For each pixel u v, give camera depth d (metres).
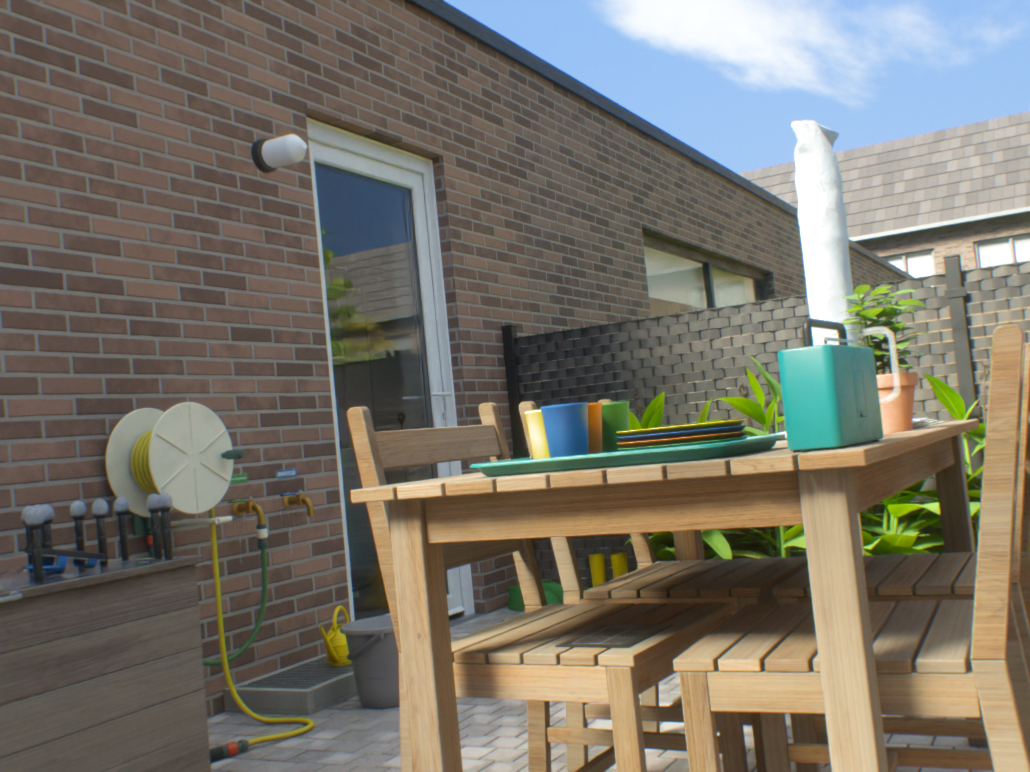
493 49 5.794
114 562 2.818
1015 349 1.393
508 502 1.636
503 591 5.255
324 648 4.044
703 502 1.491
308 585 4.003
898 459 1.843
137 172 3.497
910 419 2.038
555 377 5.408
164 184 3.593
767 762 1.960
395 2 4.981
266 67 4.121
